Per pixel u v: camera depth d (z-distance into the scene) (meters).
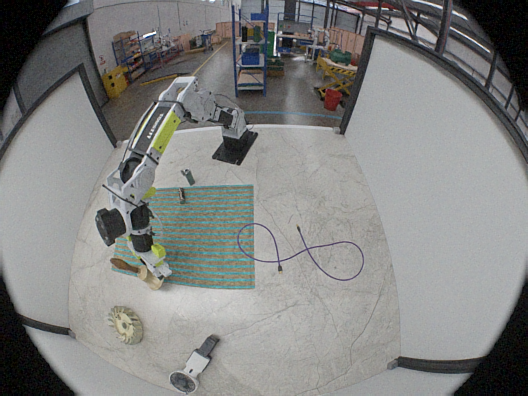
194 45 5.532
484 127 0.118
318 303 0.426
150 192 0.343
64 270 0.334
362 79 0.566
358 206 0.605
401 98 0.386
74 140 0.440
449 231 0.253
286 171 0.682
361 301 0.419
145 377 0.230
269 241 0.531
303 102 2.642
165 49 4.461
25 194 0.162
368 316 0.388
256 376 0.298
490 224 0.122
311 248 0.520
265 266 0.488
